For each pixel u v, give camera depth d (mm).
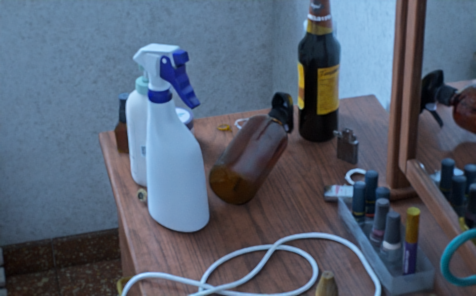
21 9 2495
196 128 1853
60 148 2695
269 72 2724
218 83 2707
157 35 2605
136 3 2552
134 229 1617
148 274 1512
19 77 2577
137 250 1575
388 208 1526
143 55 1525
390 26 1863
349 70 2118
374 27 1942
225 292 1484
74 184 2755
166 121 1551
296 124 1856
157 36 2606
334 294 1266
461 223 1260
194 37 2630
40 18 2516
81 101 2645
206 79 2693
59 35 2548
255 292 1490
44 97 2617
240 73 2707
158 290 1499
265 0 2624
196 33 2626
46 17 2518
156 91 1533
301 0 2378
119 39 2587
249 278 1510
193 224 1595
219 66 2684
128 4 2549
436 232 1594
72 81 2613
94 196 2785
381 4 1890
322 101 1757
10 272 2826
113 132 1848
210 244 1582
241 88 2728
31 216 2772
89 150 2716
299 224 1618
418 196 1670
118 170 1751
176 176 1559
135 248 1579
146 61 1521
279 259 1550
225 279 1515
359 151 1781
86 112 2662
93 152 2722
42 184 2733
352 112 1885
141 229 1617
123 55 2610
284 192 1688
